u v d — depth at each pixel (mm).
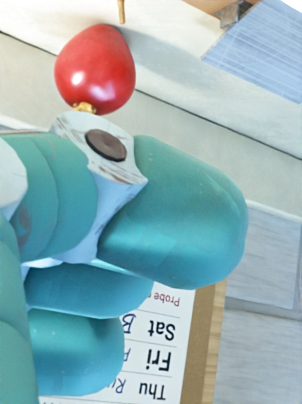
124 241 99
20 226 82
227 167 660
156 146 102
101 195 94
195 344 625
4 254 70
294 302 750
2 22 500
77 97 464
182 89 585
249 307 704
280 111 608
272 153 703
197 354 626
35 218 84
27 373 63
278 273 729
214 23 466
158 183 99
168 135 614
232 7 430
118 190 94
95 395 552
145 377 585
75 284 135
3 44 514
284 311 738
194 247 102
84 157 92
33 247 86
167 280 106
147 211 98
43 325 143
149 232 99
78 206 90
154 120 604
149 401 587
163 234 100
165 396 598
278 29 438
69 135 95
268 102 591
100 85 460
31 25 499
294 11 426
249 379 691
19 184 79
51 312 145
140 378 582
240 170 671
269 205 695
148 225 98
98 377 146
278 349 722
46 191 85
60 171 87
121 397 568
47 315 145
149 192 98
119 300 139
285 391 725
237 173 668
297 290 754
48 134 92
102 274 136
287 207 713
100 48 460
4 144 83
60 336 143
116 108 480
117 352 149
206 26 471
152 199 98
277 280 728
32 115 526
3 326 63
